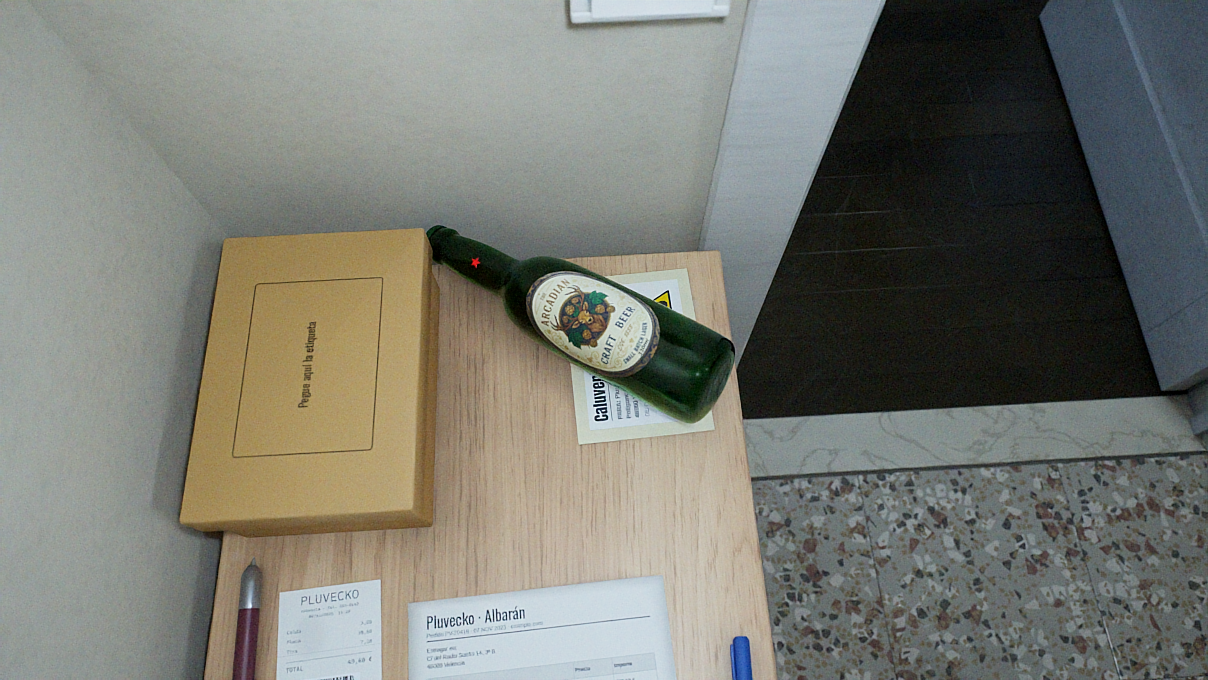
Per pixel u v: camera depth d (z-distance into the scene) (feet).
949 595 3.996
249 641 1.433
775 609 3.971
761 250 1.917
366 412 1.400
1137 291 4.586
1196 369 4.144
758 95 1.405
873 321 4.616
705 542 1.532
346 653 1.451
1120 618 3.949
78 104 1.274
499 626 1.470
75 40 1.243
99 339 1.296
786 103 1.429
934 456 4.288
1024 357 4.521
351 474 1.355
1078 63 5.097
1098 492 4.206
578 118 1.483
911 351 4.538
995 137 5.148
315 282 1.506
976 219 4.896
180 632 1.494
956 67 5.387
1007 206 4.933
